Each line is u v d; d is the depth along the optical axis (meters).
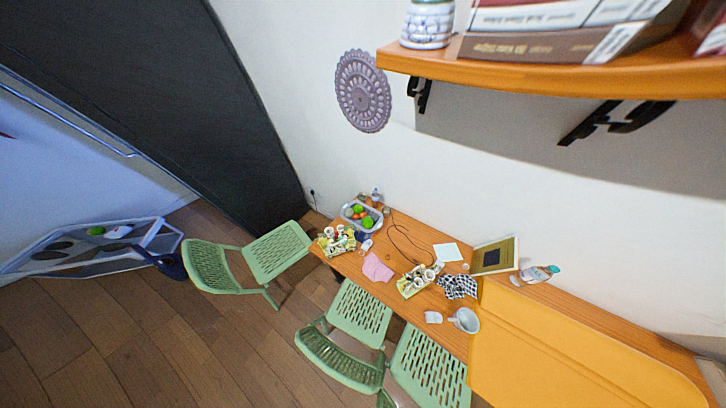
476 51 0.342
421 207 1.025
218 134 1.039
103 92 0.759
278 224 1.730
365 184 1.176
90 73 0.734
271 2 0.712
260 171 1.333
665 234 0.570
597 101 0.450
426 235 1.055
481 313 0.807
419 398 0.867
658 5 0.263
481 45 0.335
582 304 0.855
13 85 1.359
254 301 1.505
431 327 0.777
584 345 0.734
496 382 0.686
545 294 0.871
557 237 0.716
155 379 1.273
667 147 0.460
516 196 0.683
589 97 0.308
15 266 1.490
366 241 1.014
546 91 0.321
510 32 0.314
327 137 1.056
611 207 0.573
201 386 1.236
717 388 0.736
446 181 0.805
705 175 0.471
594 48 0.290
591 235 0.653
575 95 0.312
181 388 1.239
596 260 0.709
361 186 1.220
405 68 0.404
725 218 0.508
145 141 0.869
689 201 0.507
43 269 1.444
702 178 0.475
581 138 0.466
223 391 1.216
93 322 1.476
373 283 0.884
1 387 1.331
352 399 1.175
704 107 0.416
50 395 1.287
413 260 0.959
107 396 1.255
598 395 0.695
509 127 0.551
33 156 1.472
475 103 0.554
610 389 0.704
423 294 0.856
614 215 0.584
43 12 0.670
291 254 1.292
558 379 0.705
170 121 0.889
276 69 0.915
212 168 1.084
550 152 0.545
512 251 0.753
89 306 1.538
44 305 1.562
